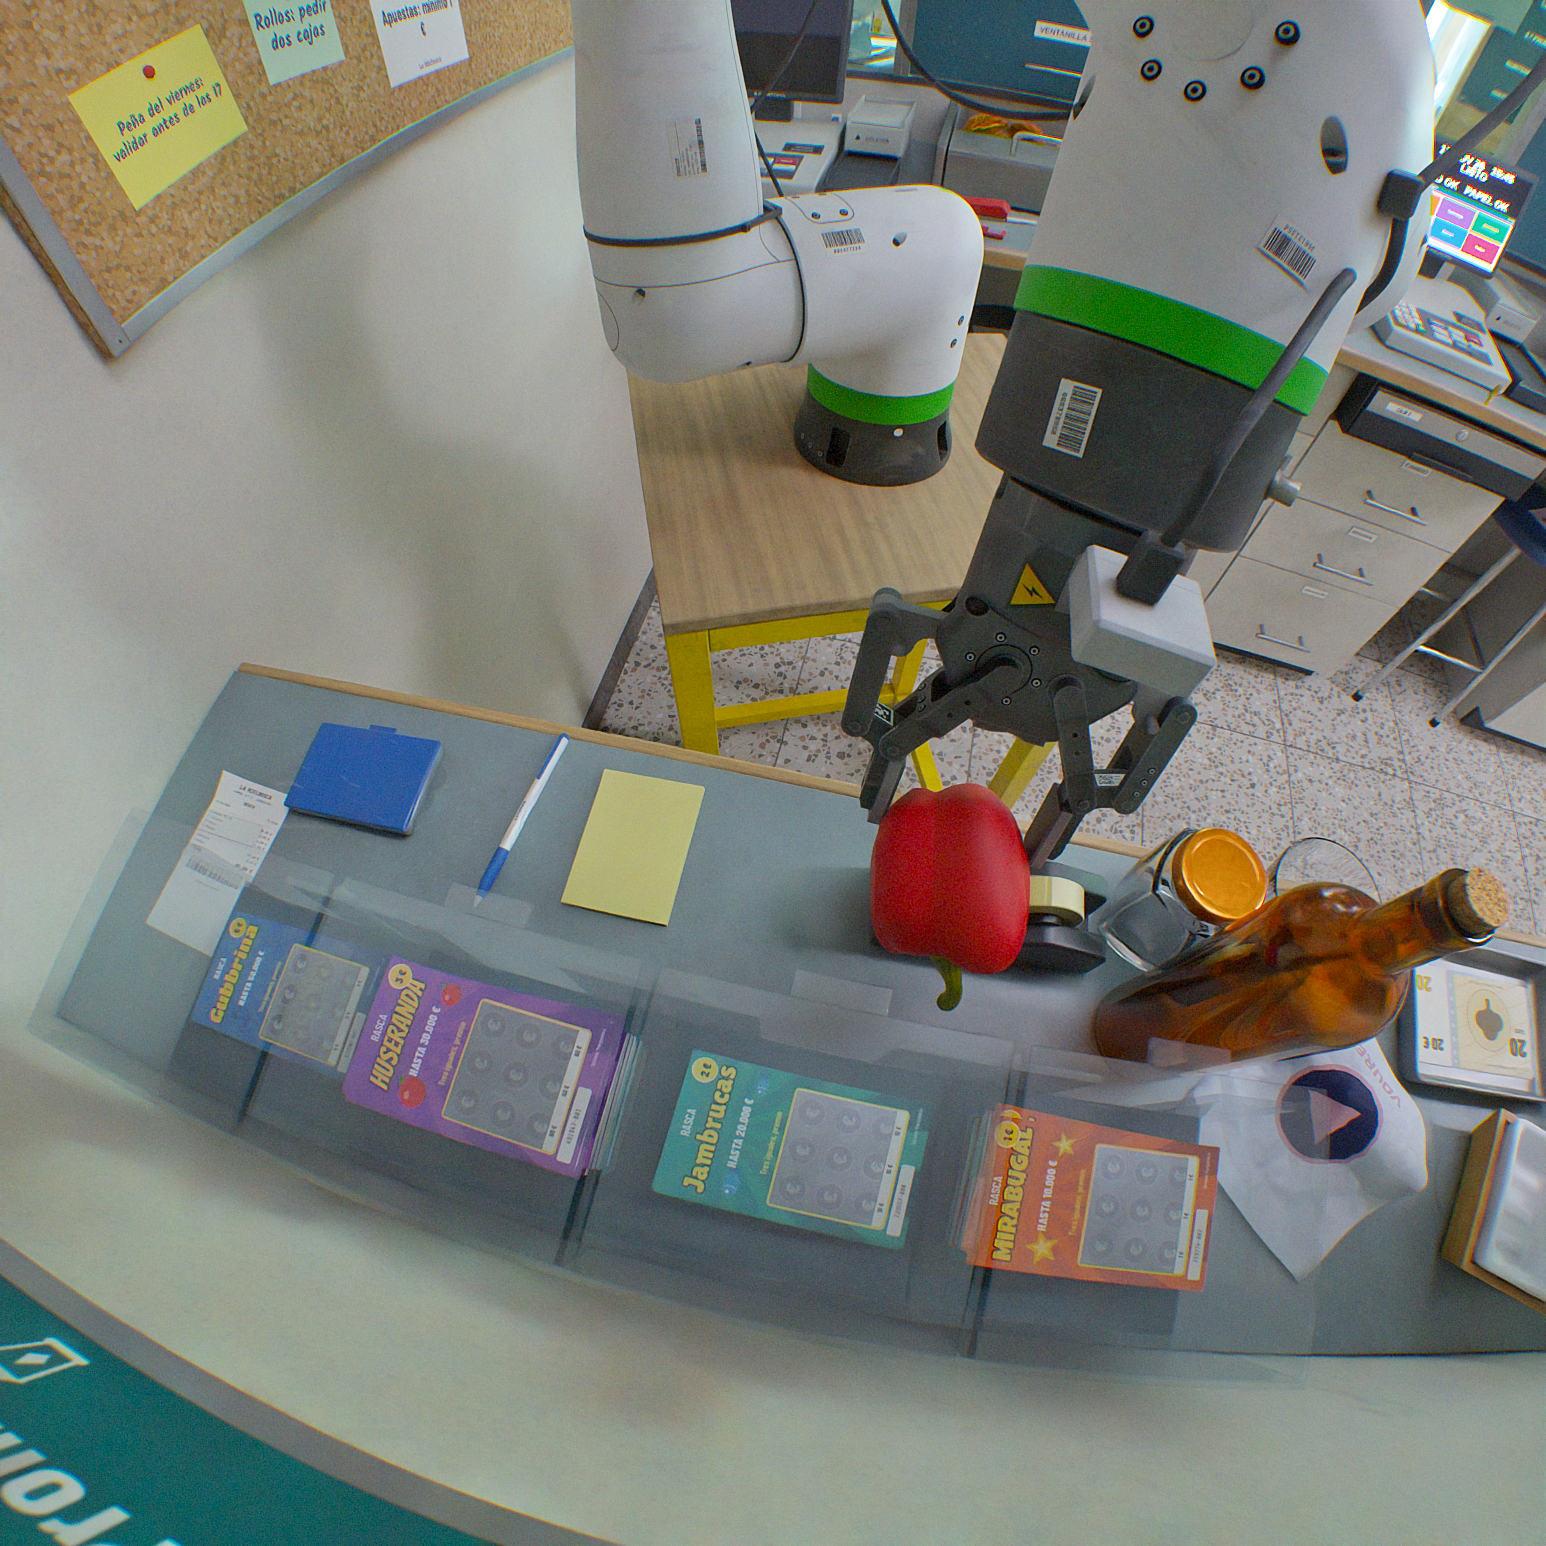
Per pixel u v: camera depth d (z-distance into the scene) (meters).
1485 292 0.921
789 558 0.610
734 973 0.472
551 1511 0.115
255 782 0.531
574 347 1.038
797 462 0.668
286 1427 0.099
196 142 0.345
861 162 1.052
